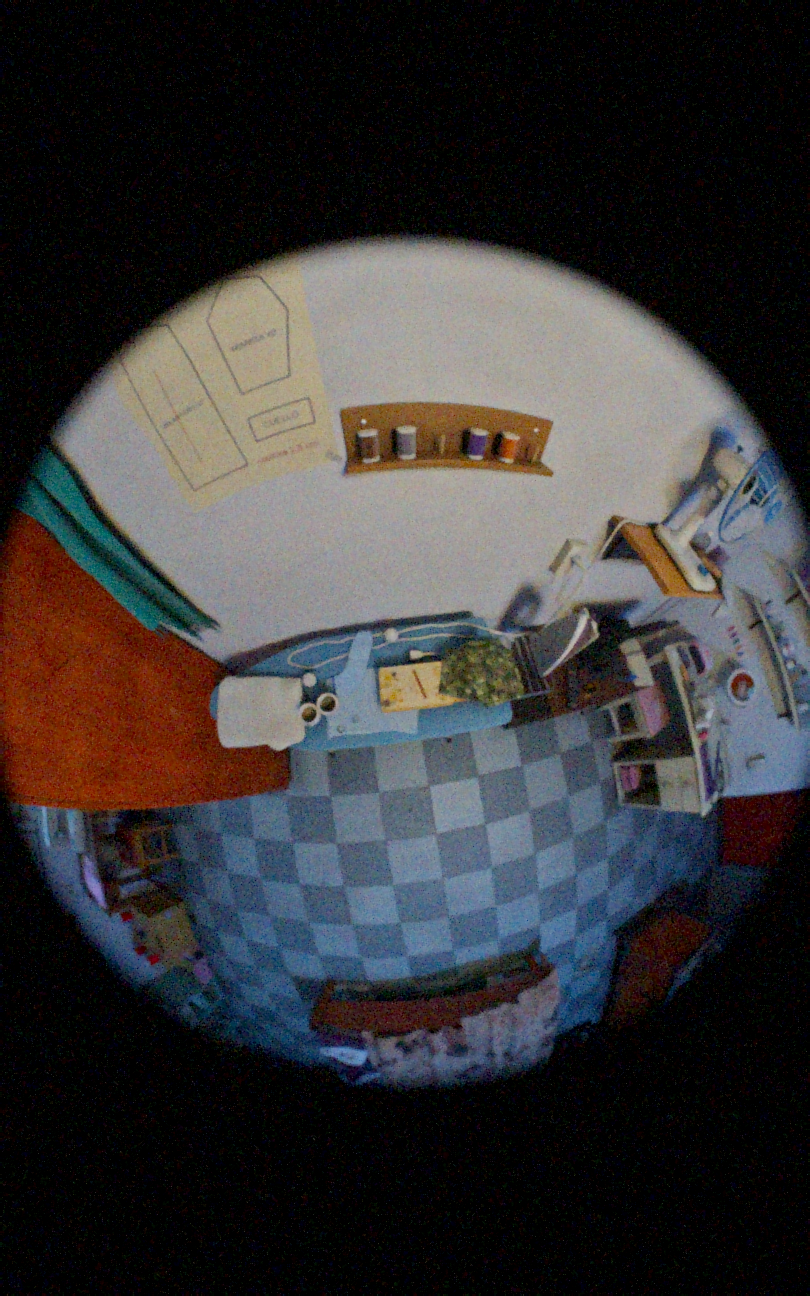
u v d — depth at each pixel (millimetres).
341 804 1229
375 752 1351
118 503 179
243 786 798
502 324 98
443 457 273
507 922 889
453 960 785
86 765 196
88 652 247
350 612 696
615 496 351
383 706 563
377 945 849
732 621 535
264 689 590
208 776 618
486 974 706
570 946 718
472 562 565
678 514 343
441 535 476
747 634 445
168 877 860
